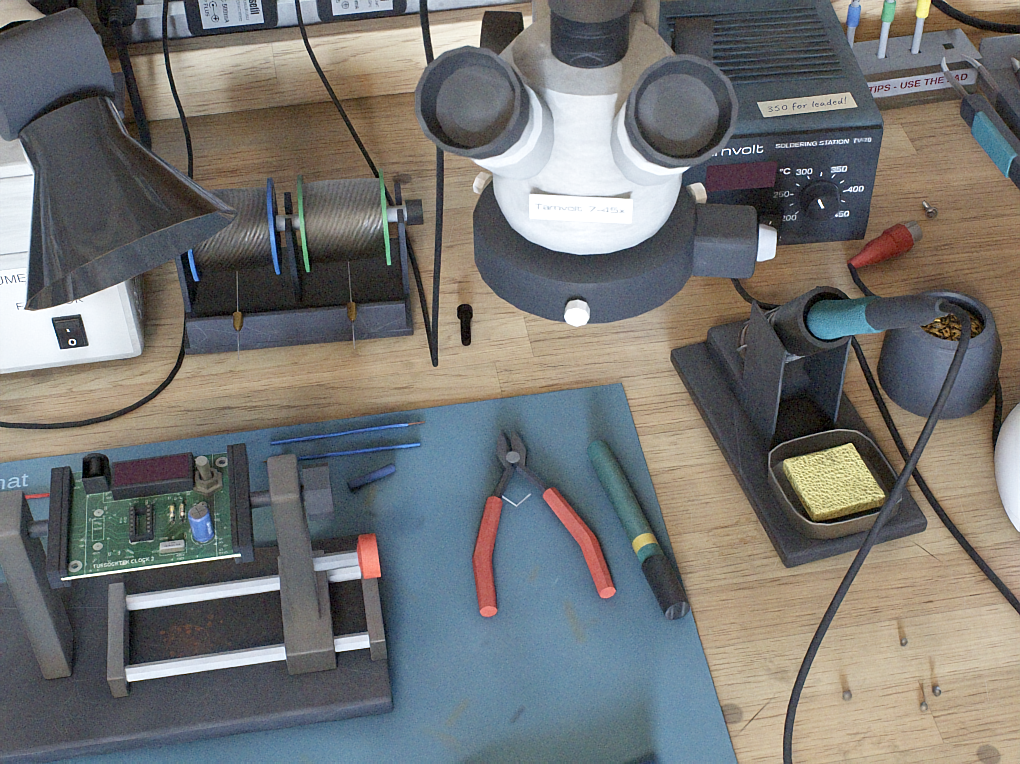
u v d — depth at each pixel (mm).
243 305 998
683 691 798
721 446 906
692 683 802
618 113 581
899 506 868
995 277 1020
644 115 538
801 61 1021
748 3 1074
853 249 1042
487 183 697
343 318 968
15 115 691
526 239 659
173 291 1023
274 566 841
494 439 923
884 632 824
